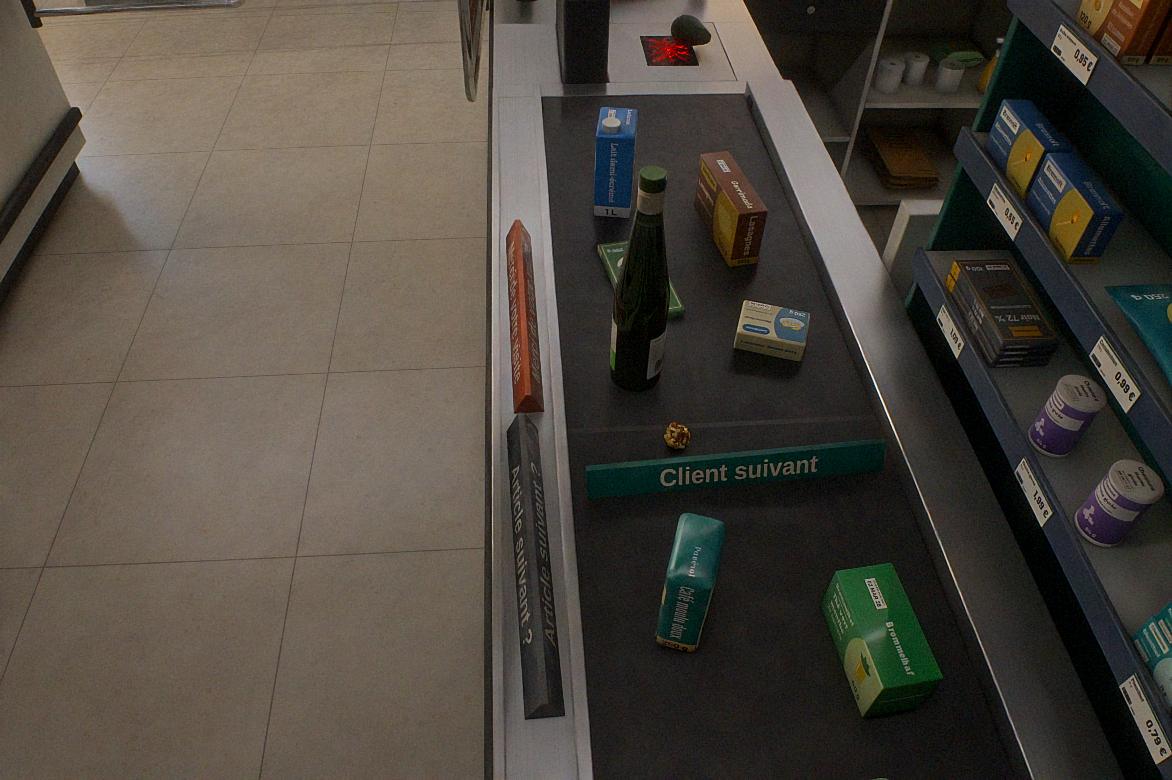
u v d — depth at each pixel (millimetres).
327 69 3571
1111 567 835
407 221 2847
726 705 878
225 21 3890
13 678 1740
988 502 1022
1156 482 803
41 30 3831
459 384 2346
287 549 1977
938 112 3170
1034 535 1154
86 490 2075
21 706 1700
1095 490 841
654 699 881
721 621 943
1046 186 891
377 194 2951
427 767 1648
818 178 1491
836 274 1311
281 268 2670
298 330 2479
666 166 1561
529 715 856
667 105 1714
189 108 3340
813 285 1339
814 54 2962
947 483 1041
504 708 850
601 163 1372
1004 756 844
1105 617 799
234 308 2539
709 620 944
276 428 2225
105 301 2551
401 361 2401
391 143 3177
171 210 2872
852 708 877
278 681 1759
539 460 1086
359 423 2243
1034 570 1156
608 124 1333
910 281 1336
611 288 1324
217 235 2780
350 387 2330
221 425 2228
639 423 1138
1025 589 941
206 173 3027
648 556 999
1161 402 721
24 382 2317
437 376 2365
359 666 1787
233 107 3348
